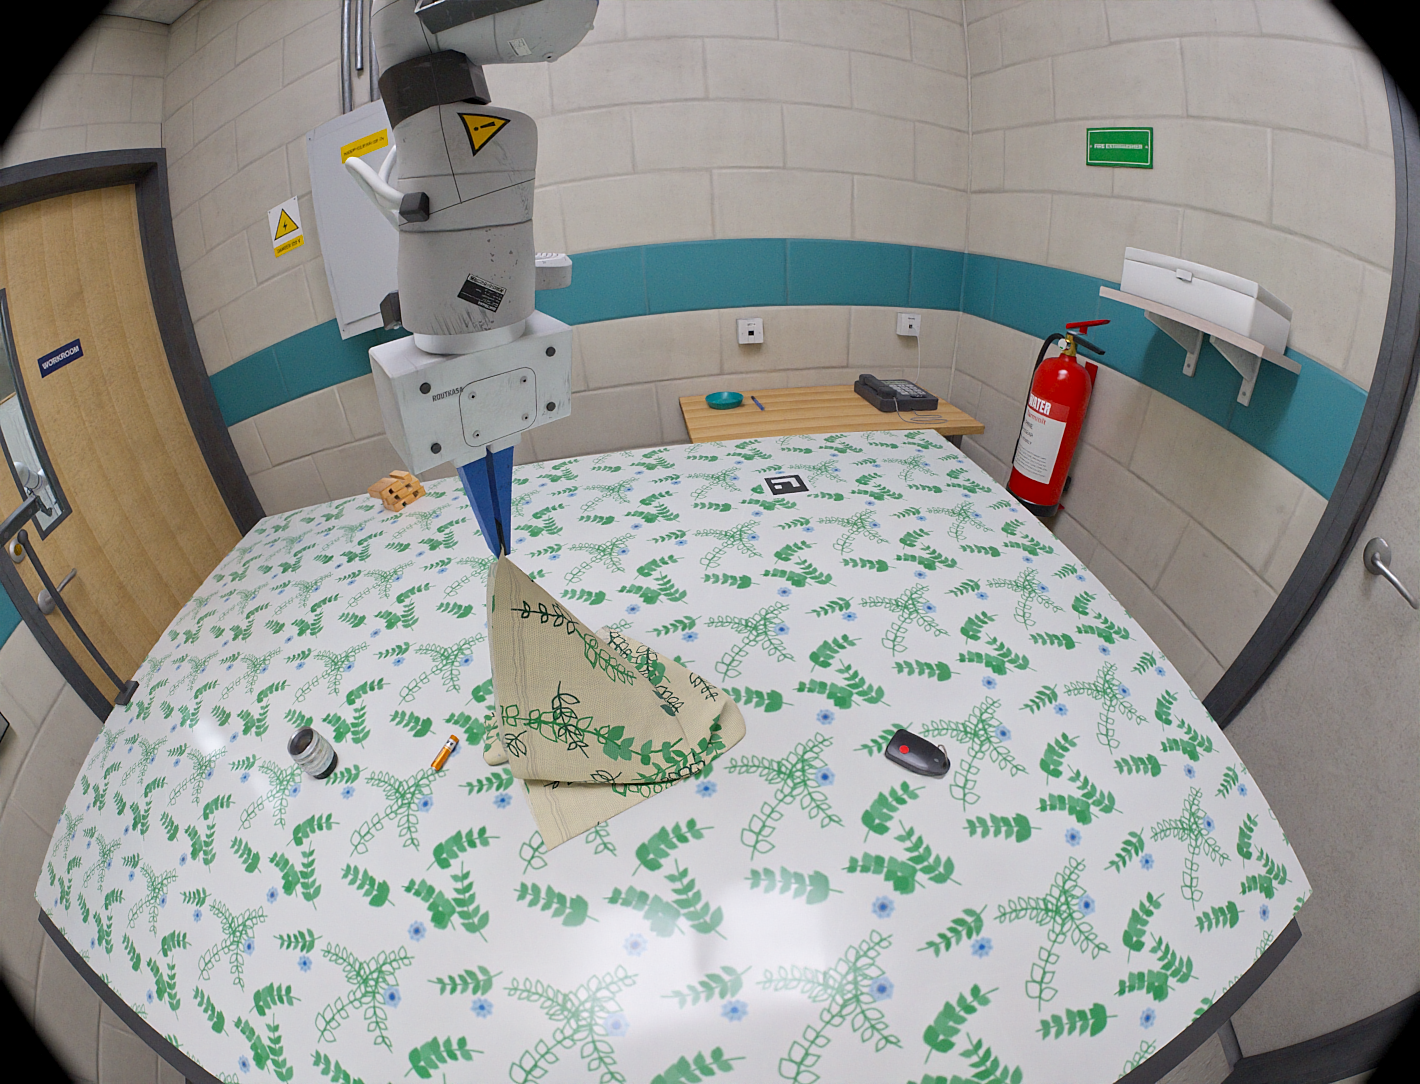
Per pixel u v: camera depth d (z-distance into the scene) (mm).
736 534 737
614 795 403
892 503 792
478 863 343
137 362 659
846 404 1272
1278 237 291
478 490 288
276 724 443
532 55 122
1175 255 533
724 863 351
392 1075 170
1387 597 255
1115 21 313
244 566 760
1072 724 417
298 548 798
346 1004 209
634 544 729
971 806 368
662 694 492
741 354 1329
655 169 971
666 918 313
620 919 312
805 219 1106
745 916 313
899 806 379
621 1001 257
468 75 117
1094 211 684
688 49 763
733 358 1333
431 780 409
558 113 828
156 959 141
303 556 770
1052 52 522
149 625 759
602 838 371
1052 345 977
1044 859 311
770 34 749
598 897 327
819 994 257
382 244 833
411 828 363
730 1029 239
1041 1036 189
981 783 384
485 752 425
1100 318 793
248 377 998
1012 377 1164
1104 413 863
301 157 672
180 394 879
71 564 464
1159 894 247
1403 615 216
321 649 558
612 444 1435
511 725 375
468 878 330
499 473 294
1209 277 373
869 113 916
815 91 869
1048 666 485
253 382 1014
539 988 260
